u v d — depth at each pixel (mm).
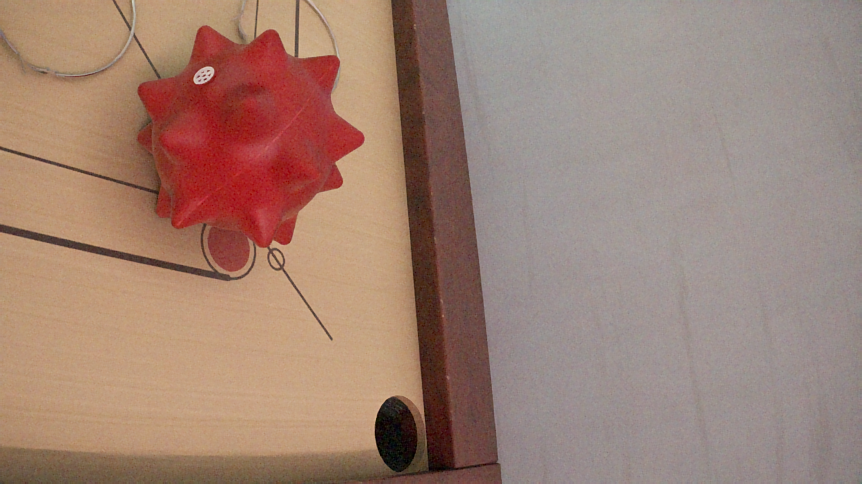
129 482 222
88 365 222
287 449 290
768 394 367
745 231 397
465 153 449
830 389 340
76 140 238
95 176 243
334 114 254
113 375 230
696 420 395
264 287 305
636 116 463
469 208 435
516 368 490
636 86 467
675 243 429
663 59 455
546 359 476
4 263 202
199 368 264
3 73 213
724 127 417
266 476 276
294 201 249
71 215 230
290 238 277
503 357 499
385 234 388
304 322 320
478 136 552
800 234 371
